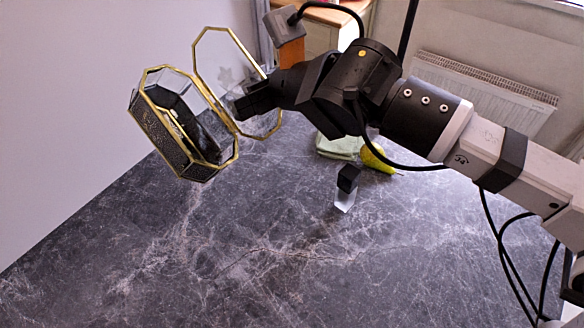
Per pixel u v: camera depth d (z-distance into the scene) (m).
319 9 1.528
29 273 0.656
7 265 0.662
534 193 0.241
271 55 1.034
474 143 0.252
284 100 0.377
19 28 0.506
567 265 0.262
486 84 1.515
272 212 0.735
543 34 1.346
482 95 1.560
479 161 0.253
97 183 0.761
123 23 0.642
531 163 0.244
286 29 0.345
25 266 0.666
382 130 0.284
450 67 1.646
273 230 0.707
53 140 0.631
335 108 0.282
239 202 0.753
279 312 0.601
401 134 0.273
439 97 0.260
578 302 0.250
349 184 0.647
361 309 0.601
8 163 0.581
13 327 0.591
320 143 0.839
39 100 0.578
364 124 0.285
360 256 0.665
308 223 0.715
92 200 0.766
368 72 0.277
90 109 0.666
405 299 0.610
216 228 0.713
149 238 0.701
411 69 1.697
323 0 1.523
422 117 0.259
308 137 0.875
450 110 0.254
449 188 0.763
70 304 0.617
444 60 1.641
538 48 1.391
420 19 1.616
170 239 0.699
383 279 0.635
